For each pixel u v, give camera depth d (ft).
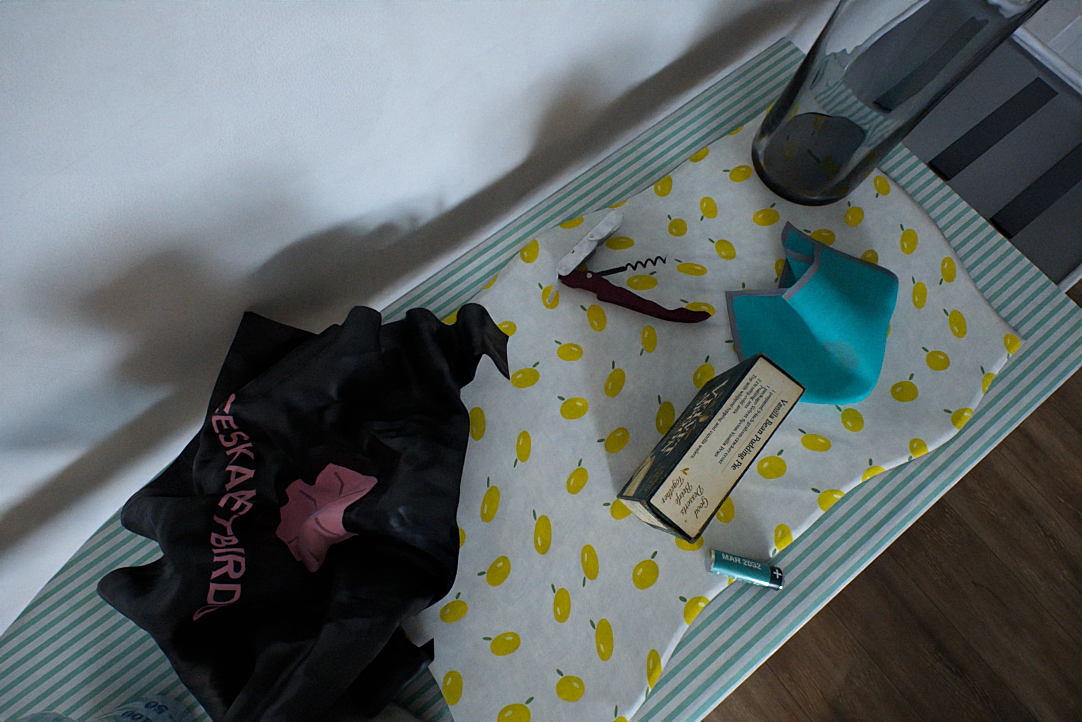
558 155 1.517
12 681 1.070
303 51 0.774
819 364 1.223
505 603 1.107
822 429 1.203
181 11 0.635
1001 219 1.432
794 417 1.211
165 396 1.244
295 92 0.819
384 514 0.962
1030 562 3.838
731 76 1.459
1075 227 1.437
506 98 1.159
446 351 1.180
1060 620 3.739
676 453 0.922
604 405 1.217
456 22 0.908
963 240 1.329
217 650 0.926
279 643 0.921
